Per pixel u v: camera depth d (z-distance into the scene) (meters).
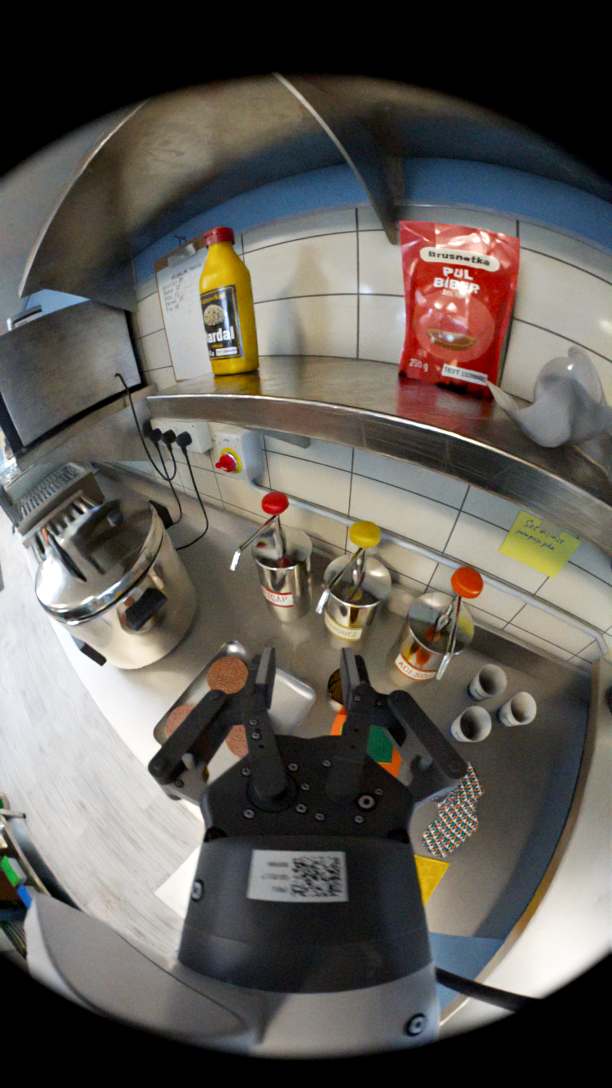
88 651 0.475
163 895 0.280
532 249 0.089
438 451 0.143
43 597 0.370
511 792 0.332
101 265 0.257
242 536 0.815
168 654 0.593
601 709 0.247
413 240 0.125
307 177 0.116
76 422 0.446
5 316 0.537
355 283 0.239
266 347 0.378
